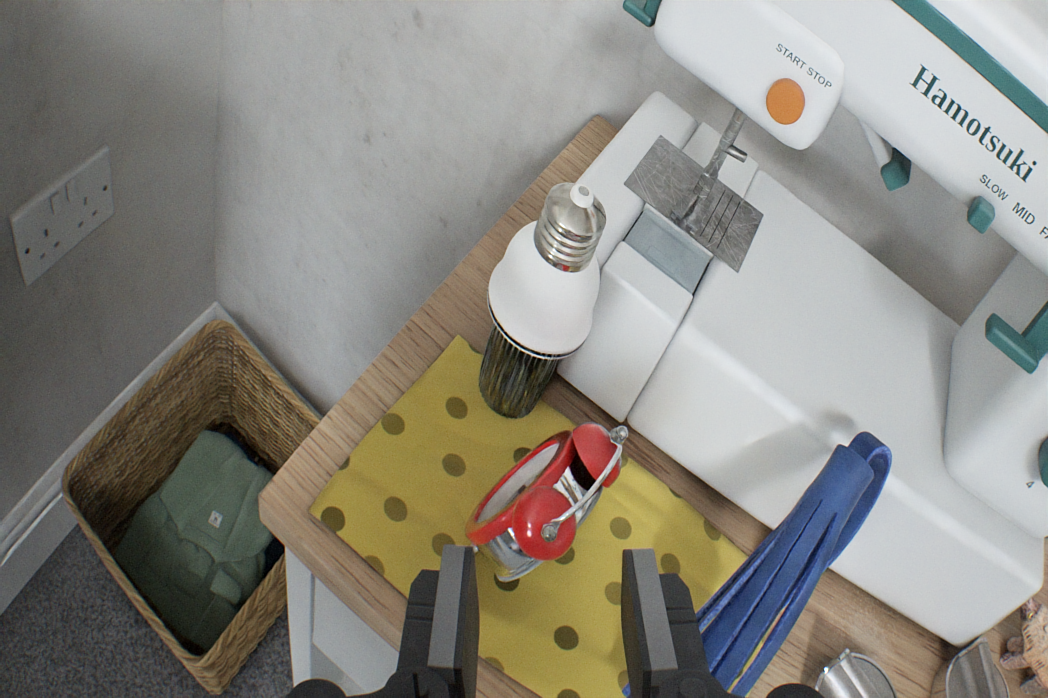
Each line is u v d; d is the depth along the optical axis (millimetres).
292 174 754
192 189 788
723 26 306
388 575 268
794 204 445
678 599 147
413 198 689
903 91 291
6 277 492
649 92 555
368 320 793
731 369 337
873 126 306
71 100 522
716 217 401
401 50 628
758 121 319
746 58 307
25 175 486
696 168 422
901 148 304
